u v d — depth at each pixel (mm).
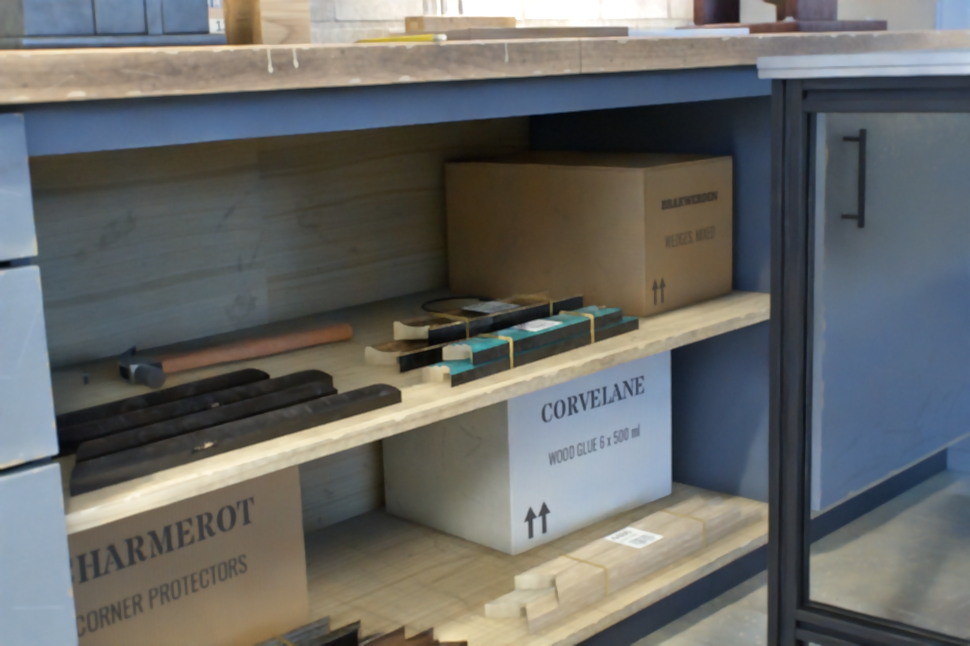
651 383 2173
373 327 1962
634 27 2644
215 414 1421
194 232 1907
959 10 2677
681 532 1956
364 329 1950
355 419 1461
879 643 1454
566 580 1792
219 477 1296
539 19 2436
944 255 2361
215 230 1933
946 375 2424
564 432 2039
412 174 2207
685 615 2025
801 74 1377
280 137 1999
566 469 2053
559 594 1759
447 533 2099
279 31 1326
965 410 2504
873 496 2446
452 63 1379
